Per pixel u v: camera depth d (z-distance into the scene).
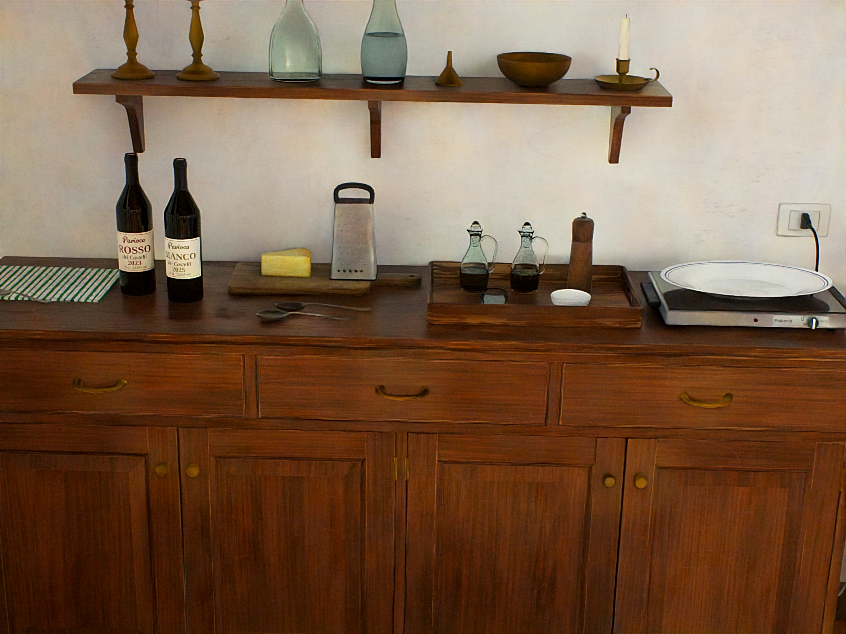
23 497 2.739
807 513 2.722
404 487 2.715
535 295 2.838
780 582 2.779
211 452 2.697
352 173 2.989
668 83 2.911
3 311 2.693
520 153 2.967
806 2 2.848
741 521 2.731
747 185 2.983
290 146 2.970
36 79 2.930
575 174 2.981
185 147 2.975
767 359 2.609
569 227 3.022
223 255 3.057
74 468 2.717
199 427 2.681
